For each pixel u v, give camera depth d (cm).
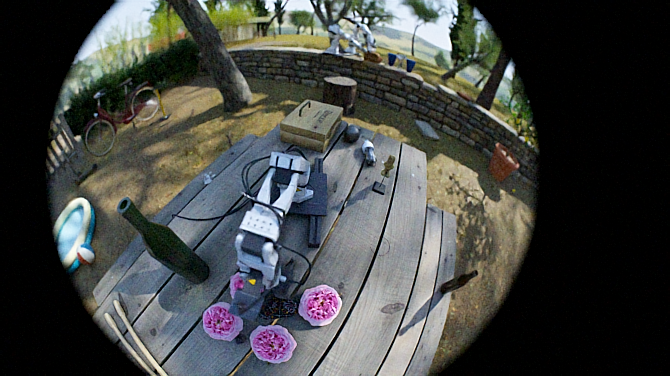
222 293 38.2
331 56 272.0
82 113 198.6
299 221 52.3
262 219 25.9
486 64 368.6
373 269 41.1
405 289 35.6
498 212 121.7
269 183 32.2
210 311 29.7
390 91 262.1
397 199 56.9
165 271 38.3
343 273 41.1
